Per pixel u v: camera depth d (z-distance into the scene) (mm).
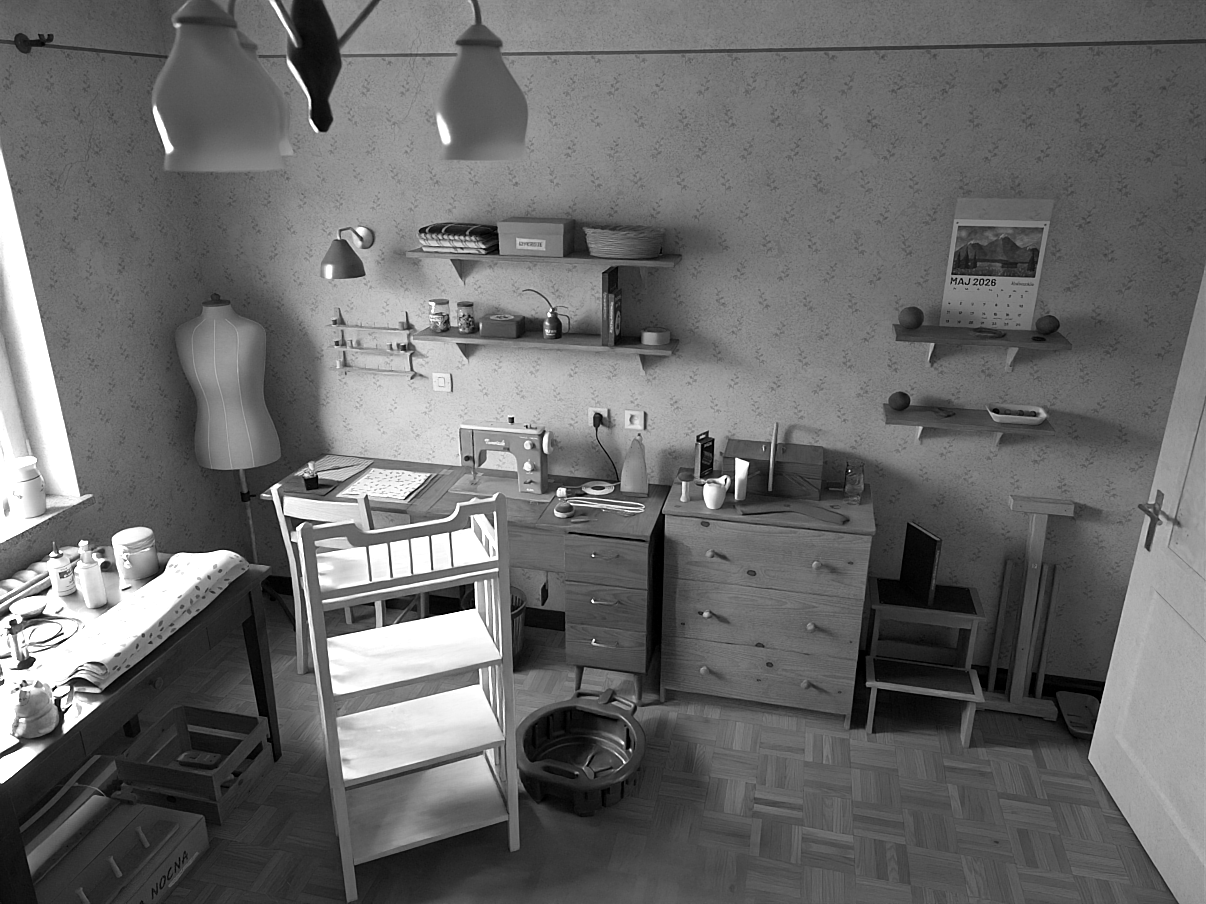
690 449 3543
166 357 3620
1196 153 2810
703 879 2680
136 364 3463
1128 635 2924
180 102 895
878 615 3327
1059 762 3171
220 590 2777
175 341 3542
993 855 2773
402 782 2855
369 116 3384
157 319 3553
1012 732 3323
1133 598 2900
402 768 2522
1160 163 2841
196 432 3653
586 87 3165
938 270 3101
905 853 2778
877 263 3139
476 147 1164
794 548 3109
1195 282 2932
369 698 3505
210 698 3506
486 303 3533
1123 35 2750
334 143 3453
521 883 2665
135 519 3527
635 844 2807
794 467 3221
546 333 3387
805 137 3054
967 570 3447
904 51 2898
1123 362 3065
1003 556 3395
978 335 3005
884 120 2980
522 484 3486
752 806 2962
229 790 2905
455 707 2767
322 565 2463
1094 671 3468
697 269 3293
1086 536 3297
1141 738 2850
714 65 3044
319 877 2687
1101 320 3036
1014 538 3362
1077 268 2998
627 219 3290
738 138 3105
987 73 2866
